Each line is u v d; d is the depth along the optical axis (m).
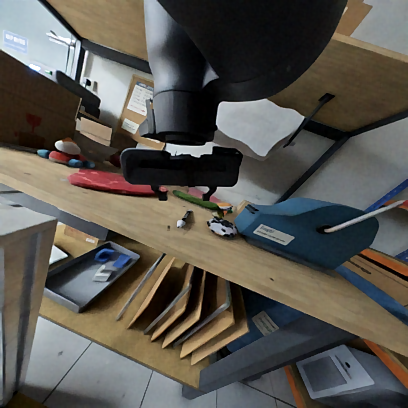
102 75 0.732
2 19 0.728
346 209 0.253
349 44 0.315
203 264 0.169
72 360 0.415
